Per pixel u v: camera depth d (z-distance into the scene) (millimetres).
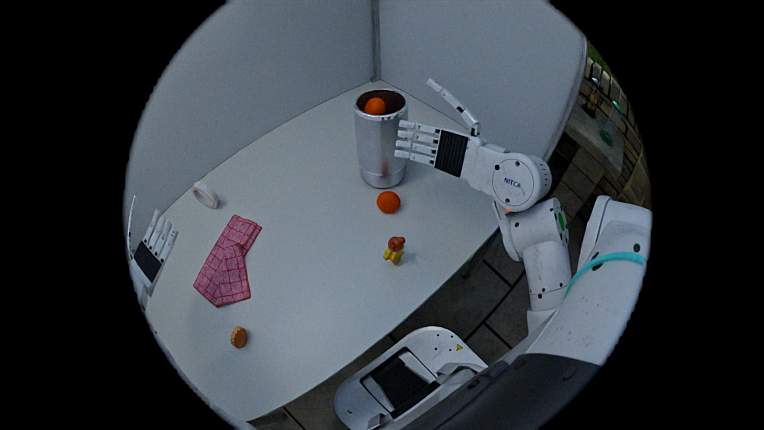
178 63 381
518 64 520
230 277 529
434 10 583
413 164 724
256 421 610
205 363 407
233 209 649
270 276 548
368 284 542
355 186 684
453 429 72
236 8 400
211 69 510
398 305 517
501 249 1412
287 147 775
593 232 167
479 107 719
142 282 226
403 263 568
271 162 741
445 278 547
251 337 466
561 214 347
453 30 595
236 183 700
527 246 354
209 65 495
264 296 521
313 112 873
